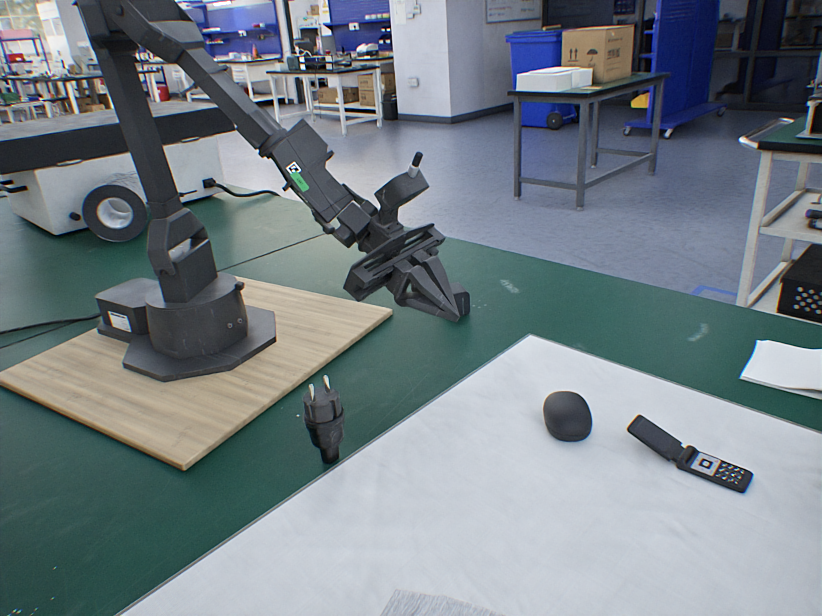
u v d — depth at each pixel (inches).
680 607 17.45
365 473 23.56
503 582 18.61
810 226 77.79
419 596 18.15
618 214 150.75
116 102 28.04
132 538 21.32
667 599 17.71
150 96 559.19
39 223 57.66
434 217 158.72
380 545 20.26
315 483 23.23
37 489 24.03
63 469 25.06
